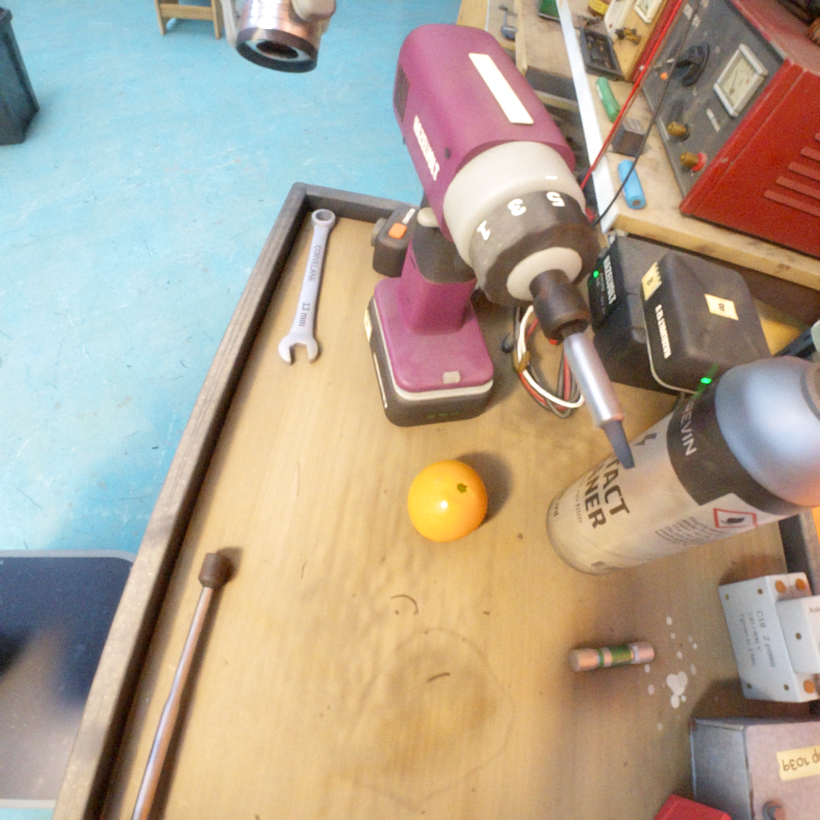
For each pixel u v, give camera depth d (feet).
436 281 0.889
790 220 1.340
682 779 0.816
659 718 0.869
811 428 0.487
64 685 2.514
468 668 0.872
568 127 5.052
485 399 1.041
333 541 0.953
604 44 2.128
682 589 1.009
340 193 1.378
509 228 0.538
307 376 1.131
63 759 2.330
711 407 0.582
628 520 0.760
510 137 0.564
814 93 1.009
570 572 0.994
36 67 6.926
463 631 0.905
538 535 1.024
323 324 1.212
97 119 6.357
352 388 1.134
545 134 0.582
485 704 0.844
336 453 1.048
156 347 4.638
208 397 0.995
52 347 4.459
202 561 0.895
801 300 1.607
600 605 0.967
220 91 7.090
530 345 1.281
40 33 7.540
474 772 0.786
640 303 1.141
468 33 0.698
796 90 1.014
